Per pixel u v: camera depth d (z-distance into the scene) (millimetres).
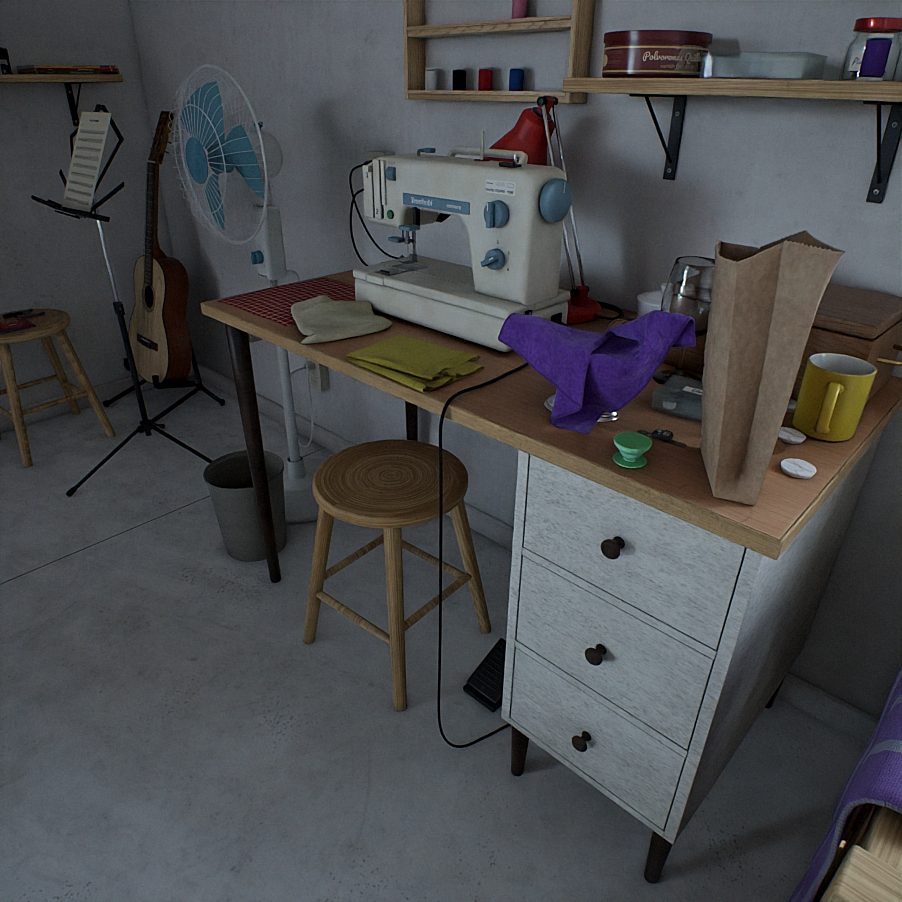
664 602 828
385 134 1664
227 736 1322
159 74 2323
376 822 1169
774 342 648
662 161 1205
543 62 1298
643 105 1193
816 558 1023
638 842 1140
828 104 995
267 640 1556
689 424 896
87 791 1209
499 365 1079
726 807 1197
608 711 974
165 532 1928
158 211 2636
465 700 1409
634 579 850
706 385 708
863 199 1008
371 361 1060
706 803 1204
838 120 994
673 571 802
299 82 1820
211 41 2038
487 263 1079
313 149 1879
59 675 1451
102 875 1077
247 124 2058
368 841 1138
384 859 1111
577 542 898
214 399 2666
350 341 1174
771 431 677
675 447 838
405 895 1060
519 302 1099
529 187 1007
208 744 1304
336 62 1694
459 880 1082
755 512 709
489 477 1847
